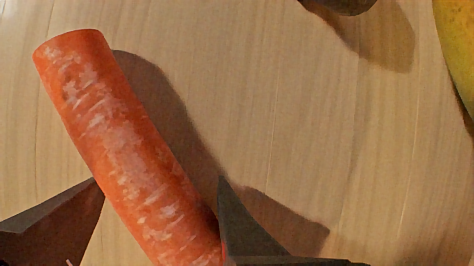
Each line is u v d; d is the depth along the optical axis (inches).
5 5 4.59
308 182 5.48
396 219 5.74
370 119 5.48
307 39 5.24
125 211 4.01
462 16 3.35
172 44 5.05
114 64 4.22
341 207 5.60
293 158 5.42
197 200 4.45
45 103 4.92
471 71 3.63
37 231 3.06
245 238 3.07
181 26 5.03
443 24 4.03
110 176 3.90
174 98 5.14
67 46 3.66
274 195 5.45
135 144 3.99
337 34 5.28
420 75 5.50
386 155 5.58
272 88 5.27
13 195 5.00
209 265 4.09
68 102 3.75
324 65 5.31
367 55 5.36
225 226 3.31
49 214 3.33
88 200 4.28
